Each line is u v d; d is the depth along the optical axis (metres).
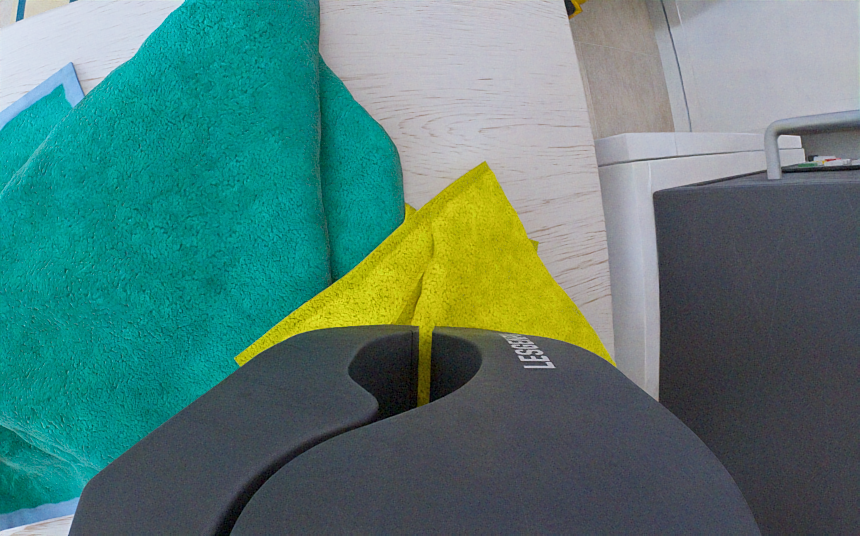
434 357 0.096
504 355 0.066
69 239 0.086
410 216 0.142
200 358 0.106
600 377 0.055
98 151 0.090
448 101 0.161
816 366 0.132
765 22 0.881
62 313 0.082
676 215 0.207
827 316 0.126
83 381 0.082
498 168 0.174
